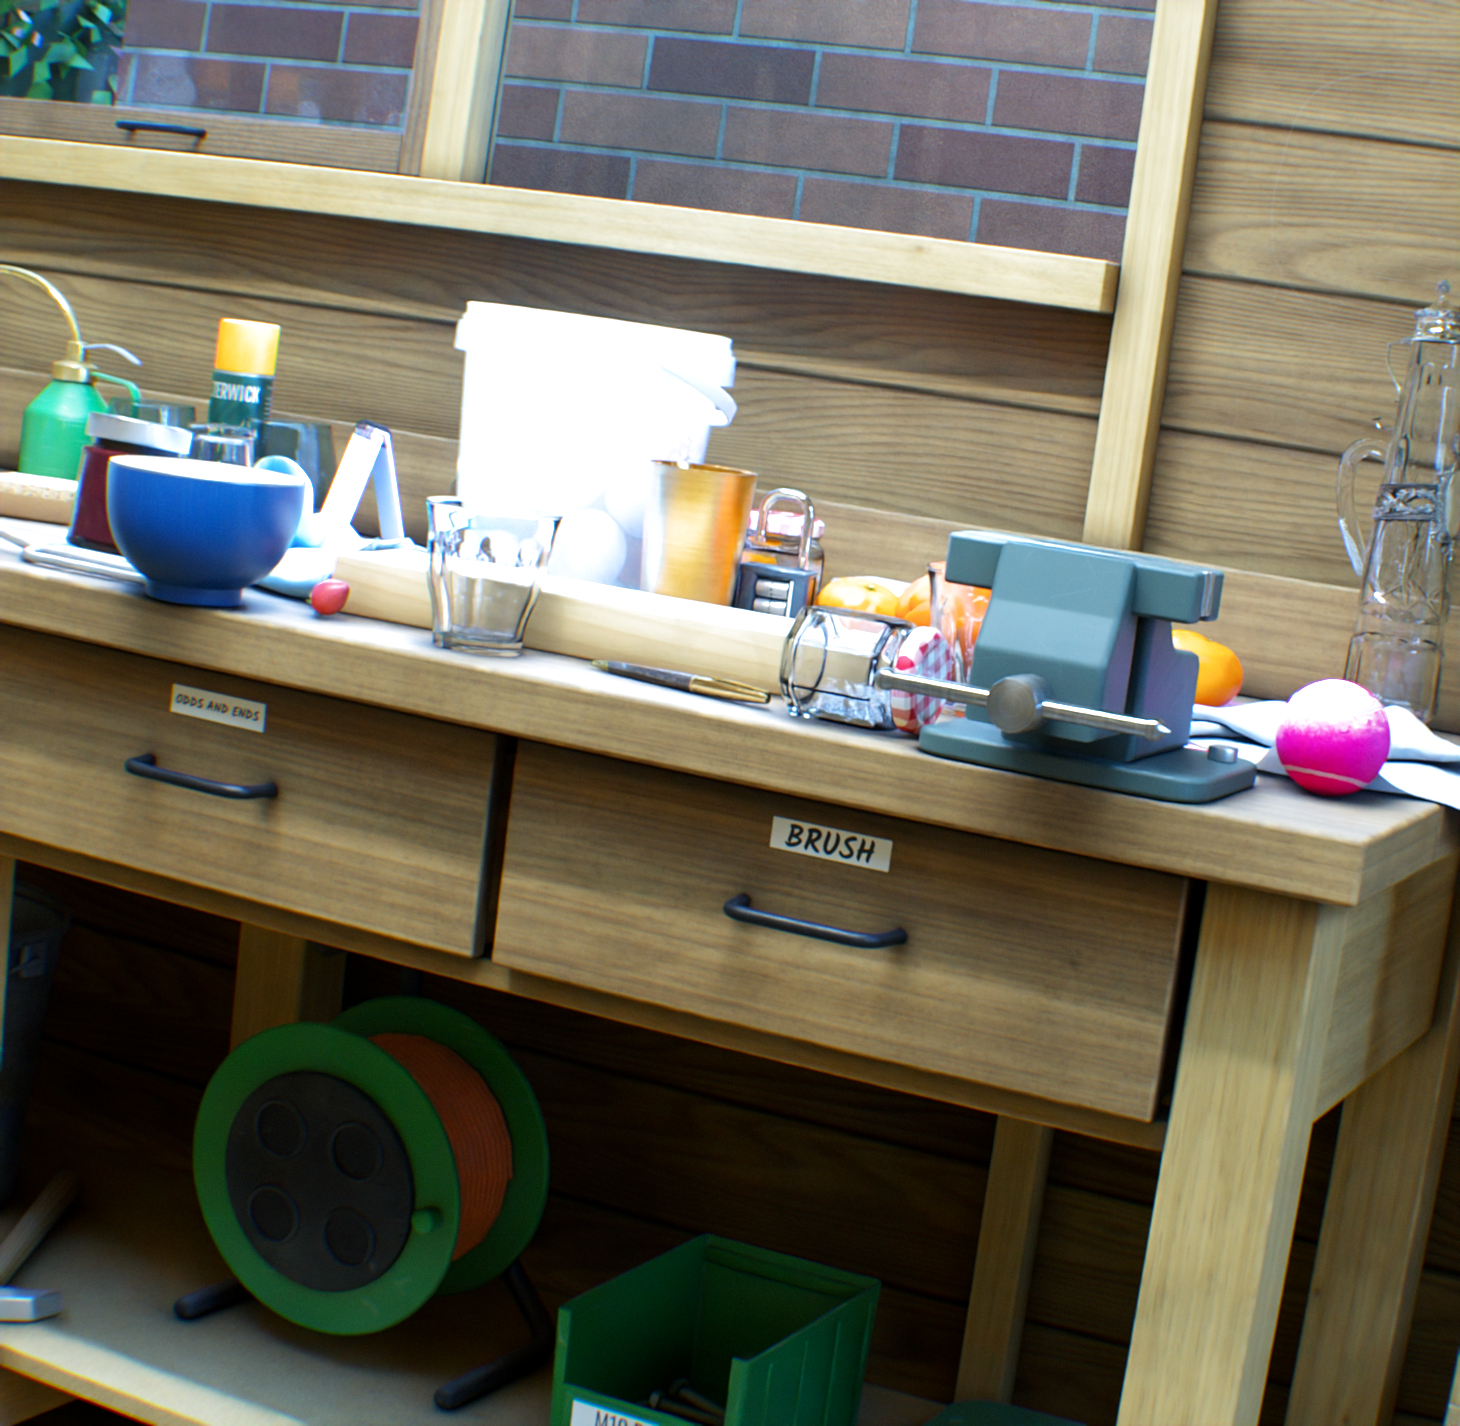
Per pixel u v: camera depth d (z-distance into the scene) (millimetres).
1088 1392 2248
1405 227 2124
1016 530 2248
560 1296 2356
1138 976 1605
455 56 2385
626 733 1687
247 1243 2119
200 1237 2350
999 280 2178
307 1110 2083
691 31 3466
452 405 2435
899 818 1657
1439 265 2115
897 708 1656
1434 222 2115
